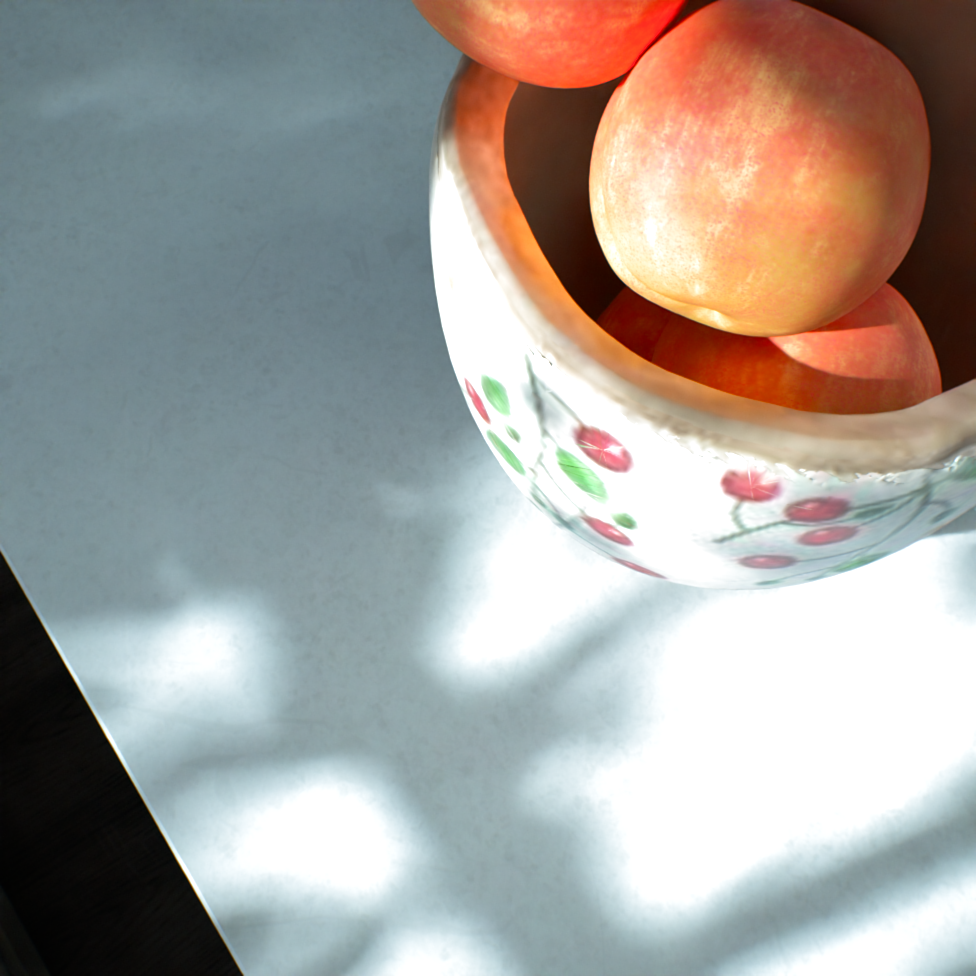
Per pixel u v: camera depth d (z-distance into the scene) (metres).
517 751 0.456
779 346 0.337
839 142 0.276
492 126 0.333
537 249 0.321
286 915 0.434
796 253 0.284
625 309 0.430
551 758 0.455
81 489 0.494
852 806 0.449
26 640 1.251
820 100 0.275
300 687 0.464
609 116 0.315
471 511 0.491
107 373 0.513
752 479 0.306
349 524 0.489
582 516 0.369
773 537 0.332
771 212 0.279
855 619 0.476
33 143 0.556
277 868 0.440
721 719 0.461
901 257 0.306
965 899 0.438
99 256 0.534
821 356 0.333
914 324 0.347
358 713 0.461
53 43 0.577
